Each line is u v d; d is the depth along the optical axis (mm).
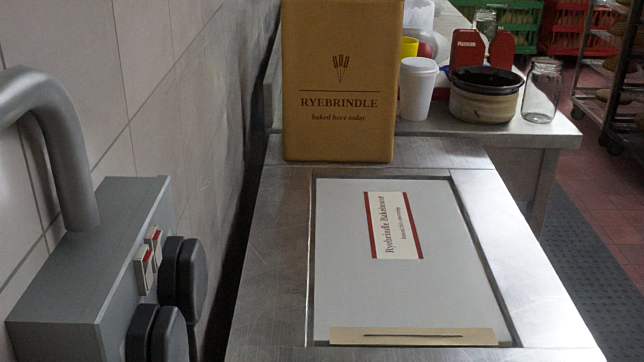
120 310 288
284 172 1065
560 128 1276
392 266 818
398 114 1257
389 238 881
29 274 282
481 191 1014
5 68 256
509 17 4621
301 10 969
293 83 1029
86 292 278
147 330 298
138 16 448
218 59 814
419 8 1875
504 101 1250
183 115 608
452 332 699
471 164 1105
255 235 878
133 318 306
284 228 897
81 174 297
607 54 4734
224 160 883
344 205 967
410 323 714
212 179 784
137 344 294
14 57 264
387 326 708
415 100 1269
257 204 960
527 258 836
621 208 2773
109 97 390
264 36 1491
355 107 1050
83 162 297
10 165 263
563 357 658
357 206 965
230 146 942
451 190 1022
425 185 1035
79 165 295
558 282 787
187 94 625
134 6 438
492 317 726
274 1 1797
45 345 265
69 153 289
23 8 271
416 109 1280
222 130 860
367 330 700
